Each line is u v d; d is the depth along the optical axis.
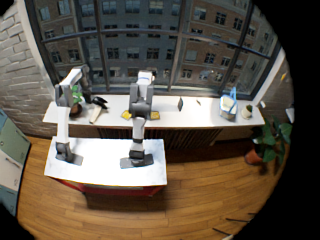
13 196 1.043
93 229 1.093
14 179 1.163
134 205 1.300
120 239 1.033
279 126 1.108
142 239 1.034
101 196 1.358
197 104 1.126
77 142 0.882
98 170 0.770
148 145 0.873
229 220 1.031
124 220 1.186
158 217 1.200
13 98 1.128
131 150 0.689
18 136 1.389
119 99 1.163
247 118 0.994
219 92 1.136
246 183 1.305
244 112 1.010
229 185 1.337
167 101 1.146
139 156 0.706
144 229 1.114
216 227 1.014
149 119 1.038
